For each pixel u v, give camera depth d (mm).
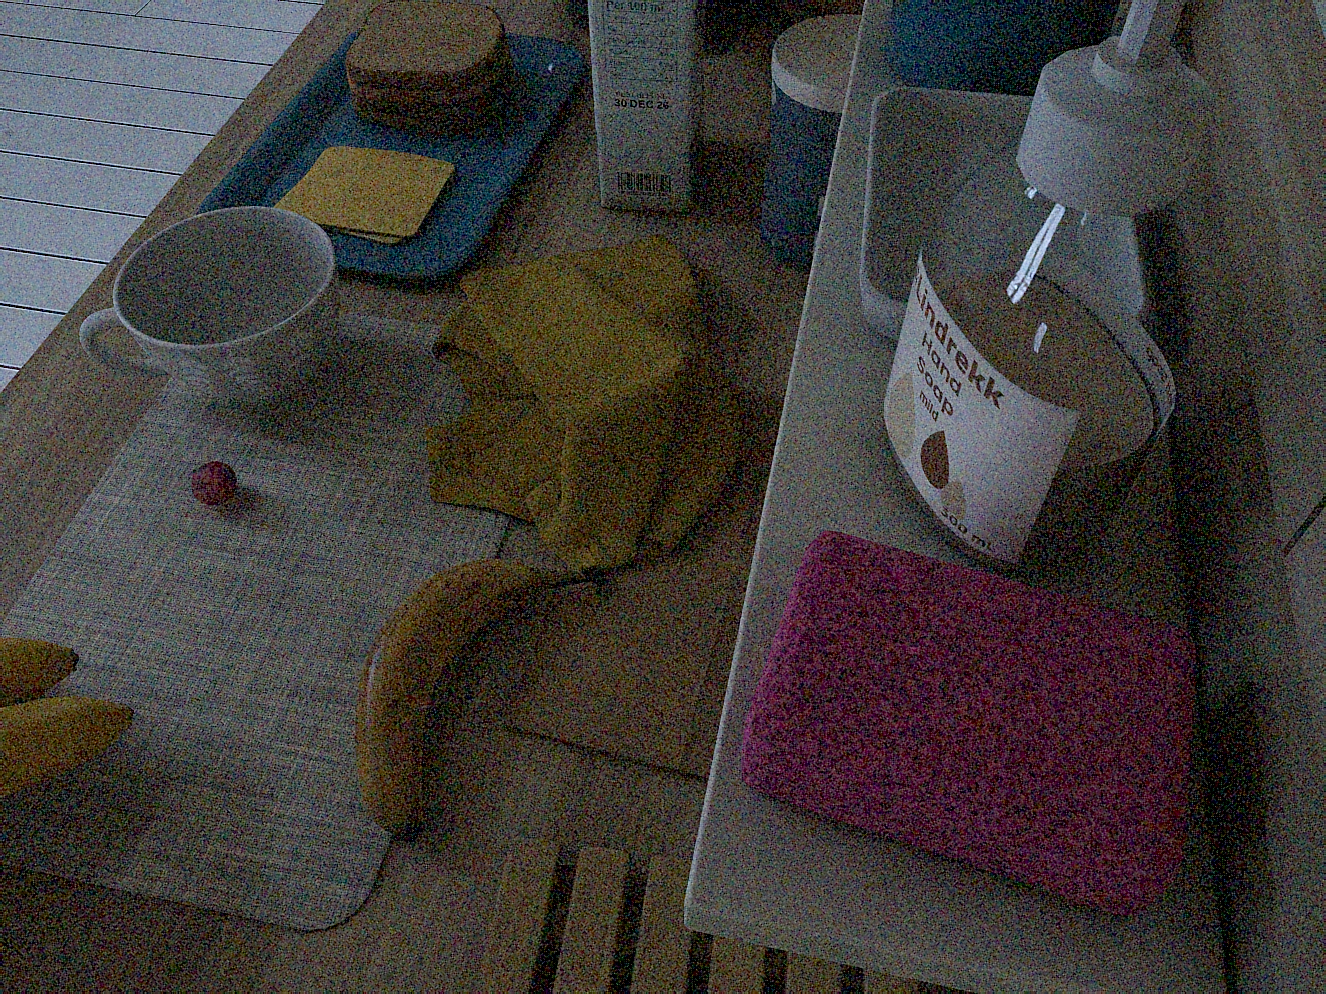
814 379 333
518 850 440
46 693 505
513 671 512
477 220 708
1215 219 324
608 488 550
